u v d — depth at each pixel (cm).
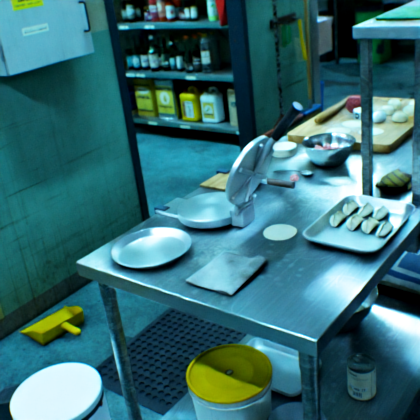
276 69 423.7
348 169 186.1
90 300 295.7
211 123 497.5
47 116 273.5
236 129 475.4
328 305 120.9
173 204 173.9
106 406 174.4
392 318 218.7
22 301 279.0
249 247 147.0
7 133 258.2
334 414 179.2
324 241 140.2
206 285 132.1
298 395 188.1
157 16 488.2
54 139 278.7
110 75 300.0
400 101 236.9
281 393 186.5
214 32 473.5
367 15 685.5
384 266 134.2
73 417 160.7
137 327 270.1
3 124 256.0
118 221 321.3
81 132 291.0
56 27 250.9
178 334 260.5
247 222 157.1
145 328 268.1
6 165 260.4
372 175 162.7
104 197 310.2
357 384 180.3
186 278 136.9
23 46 239.8
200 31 516.0
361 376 178.5
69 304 294.5
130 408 168.4
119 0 558.0
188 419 184.0
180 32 529.5
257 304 124.1
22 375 248.0
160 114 528.3
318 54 467.8
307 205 165.4
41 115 270.8
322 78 668.3
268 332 117.8
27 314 282.5
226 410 158.6
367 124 155.6
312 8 448.8
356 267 132.9
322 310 119.5
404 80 619.4
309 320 117.0
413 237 147.8
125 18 508.8
